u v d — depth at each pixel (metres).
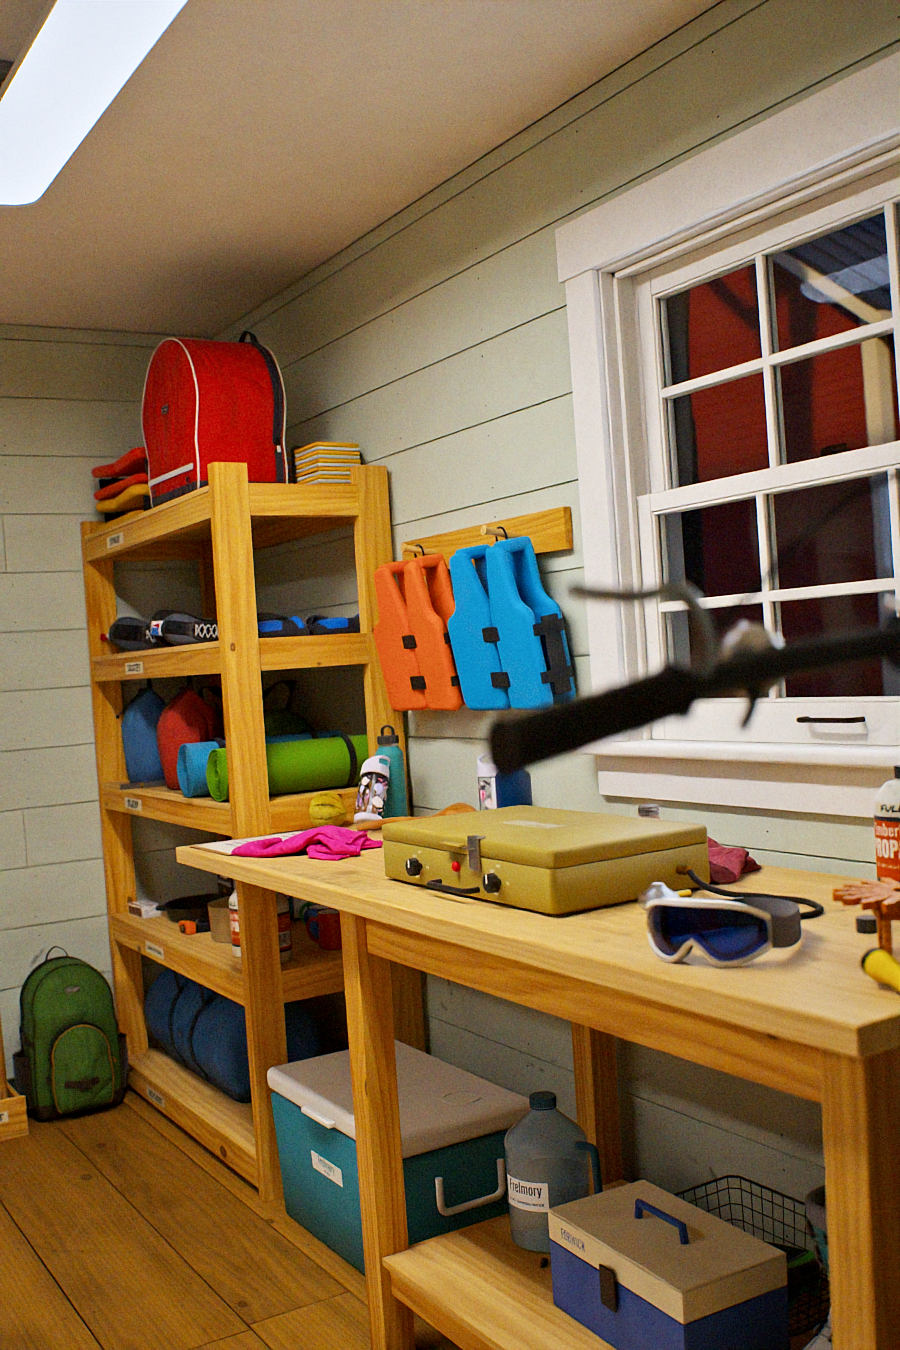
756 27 2.216
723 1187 2.482
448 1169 2.654
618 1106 2.676
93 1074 3.851
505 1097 2.785
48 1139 3.698
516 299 2.881
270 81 2.497
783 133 2.152
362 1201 2.425
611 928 1.868
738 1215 2.450
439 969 2.161
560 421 2.773
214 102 2.573
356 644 3.332
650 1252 1.977
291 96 2.571
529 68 2.515
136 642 4.051
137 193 3.036
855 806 2.129
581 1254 2.079
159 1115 3.857
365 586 3.349
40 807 4.081
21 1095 3.854
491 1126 2.708
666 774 2.529
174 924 3.902
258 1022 3.171
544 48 2.432
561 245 2.691
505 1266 2.317
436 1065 3.039
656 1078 2.637
